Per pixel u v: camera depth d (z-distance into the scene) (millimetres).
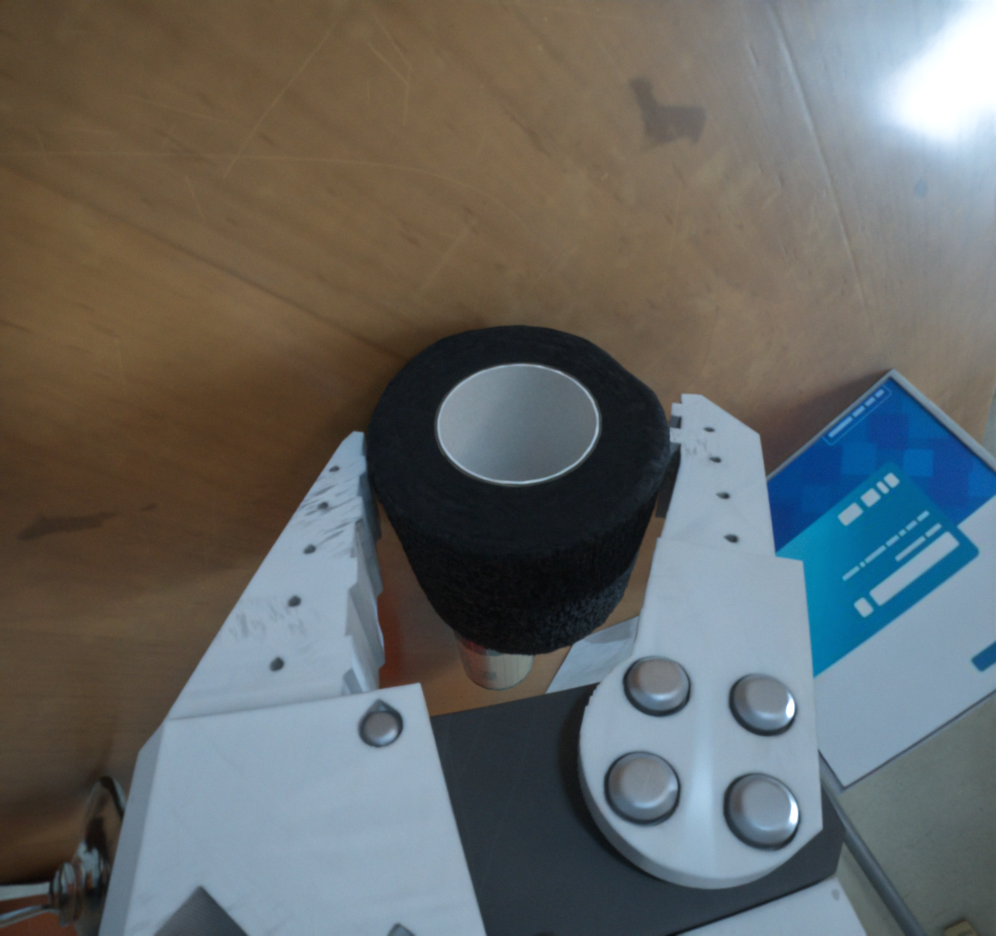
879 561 193
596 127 87
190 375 88
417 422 93
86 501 95
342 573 77
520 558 80
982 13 100
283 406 101
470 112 78
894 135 116
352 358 101
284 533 84
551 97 81
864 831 1043
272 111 66
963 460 185
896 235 145
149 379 85
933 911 926
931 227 149
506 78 76
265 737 50
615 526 81
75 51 53
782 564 62
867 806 1054
